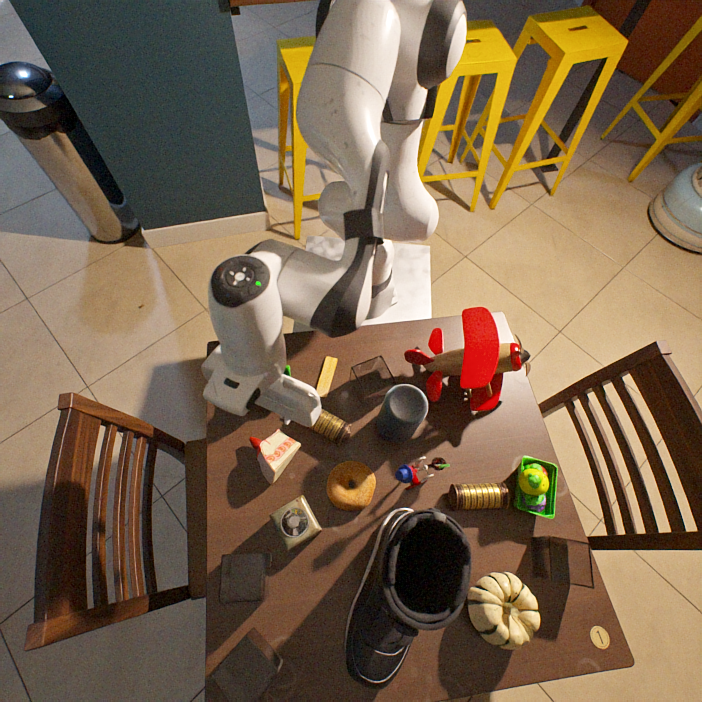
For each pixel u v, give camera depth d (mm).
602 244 2205
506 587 719
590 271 2118
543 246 2182
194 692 1290
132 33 1285
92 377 1749
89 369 1765
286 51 1571
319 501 854
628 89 2860
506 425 944
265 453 830
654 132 2259
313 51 497
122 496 881
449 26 523
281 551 808
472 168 2437
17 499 1521
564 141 2303
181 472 1587
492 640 699
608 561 1504
